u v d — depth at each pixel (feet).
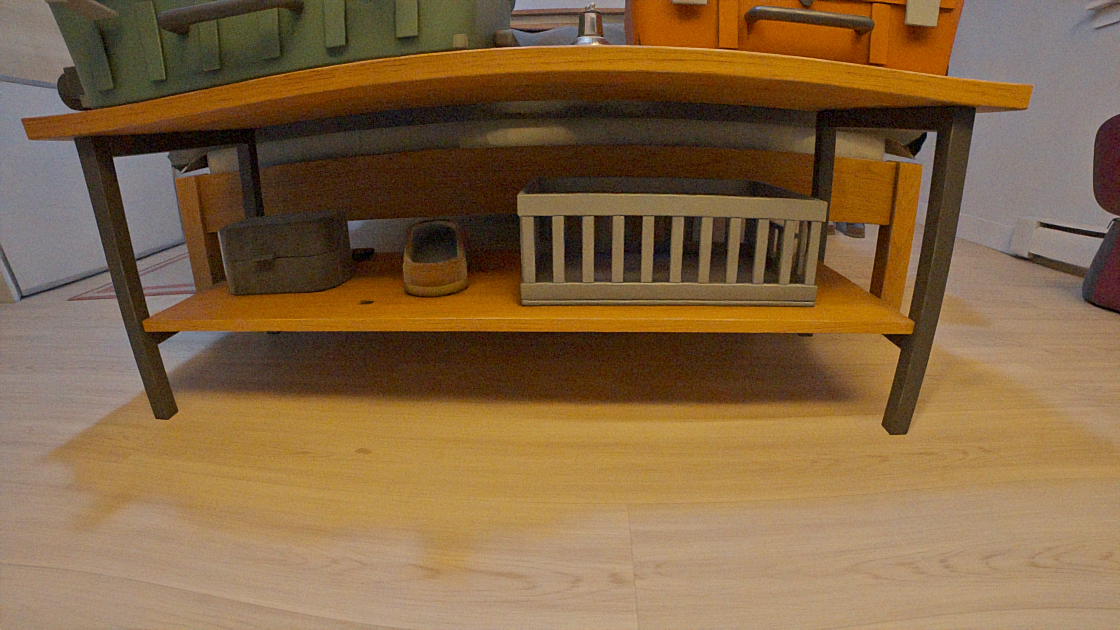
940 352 2.919
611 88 2.139
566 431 2.257
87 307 4.301
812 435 2.144
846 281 2.469
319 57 1.586
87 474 1.837
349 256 2.612
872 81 1.490
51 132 1.681
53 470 1.851
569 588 1.441
